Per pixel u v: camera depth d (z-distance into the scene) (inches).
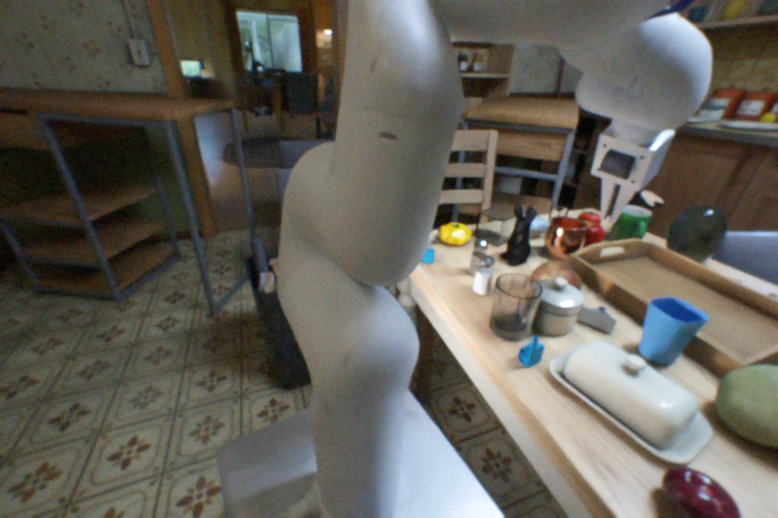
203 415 52.73
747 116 81.89
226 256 94.18
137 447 48.47
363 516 14.89
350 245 9.91
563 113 68.23
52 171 85.48
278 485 18.20
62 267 87.50
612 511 16.12
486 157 58.51
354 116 8.94
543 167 118.65
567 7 7.50
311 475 18.66
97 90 81.77
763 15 79.14
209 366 60.95
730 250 45.52
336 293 11.95
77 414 52.78
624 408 19.36
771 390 18.38
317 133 221.48
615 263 35.20
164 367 60.56
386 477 14.38
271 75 299.21
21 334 67.16
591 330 26.77
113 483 44.63
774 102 80.08
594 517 17.10
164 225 87.32
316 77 292.90
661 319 22.67
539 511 42.76
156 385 57.29
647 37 14.33
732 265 45.89
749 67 85.86
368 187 9.24
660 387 19.21
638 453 18.47
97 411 53.18
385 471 14.14
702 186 76.85
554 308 25.00
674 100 15.77
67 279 78.58
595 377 20.44
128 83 82.98
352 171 9.32
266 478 18.49
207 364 61.33
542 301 25.47
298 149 87.84
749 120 81.86
